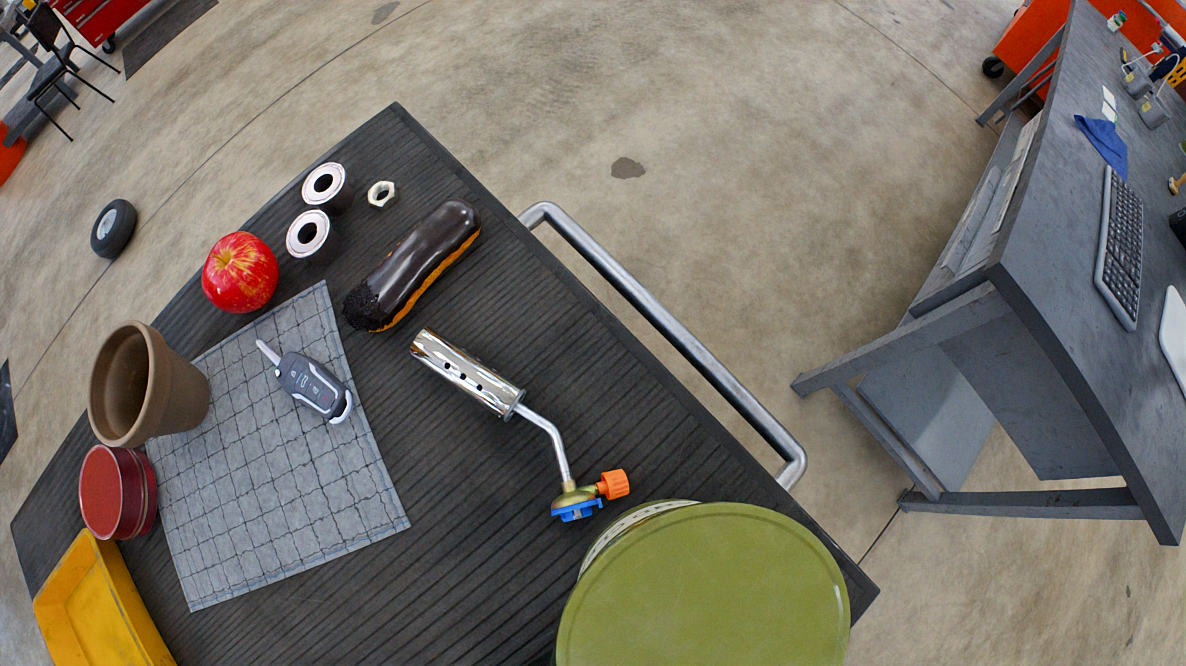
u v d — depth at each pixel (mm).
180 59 1942
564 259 1477
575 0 1926
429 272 363
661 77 1748
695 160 1612
